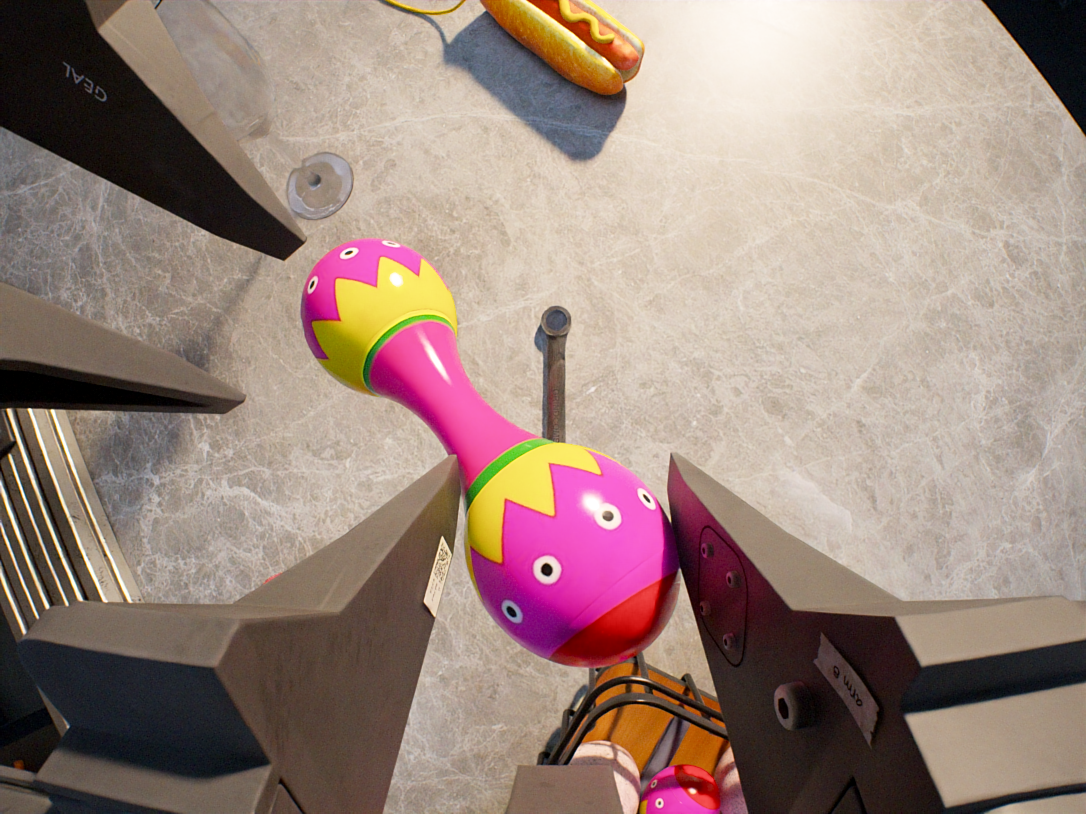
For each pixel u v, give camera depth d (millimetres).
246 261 420
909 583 359
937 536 359
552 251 398
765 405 377
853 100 386
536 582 104
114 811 50
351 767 75
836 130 386
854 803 52
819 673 62
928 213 375
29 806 53
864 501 366
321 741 67
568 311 385
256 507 405
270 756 55
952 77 380
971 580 354
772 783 74
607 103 403
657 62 402
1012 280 366
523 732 375
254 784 52
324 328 148
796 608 69
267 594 75
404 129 416
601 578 102
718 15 401
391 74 421
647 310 389
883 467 367
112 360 79
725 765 300
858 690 54
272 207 111
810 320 378
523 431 134
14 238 449
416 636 100
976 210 372
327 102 424
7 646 1195
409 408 149
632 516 108
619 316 391
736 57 397
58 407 89
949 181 375
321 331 149
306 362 409
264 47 435
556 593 102
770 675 75
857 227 380
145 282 428
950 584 355
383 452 399
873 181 381
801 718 63
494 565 109
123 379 80
